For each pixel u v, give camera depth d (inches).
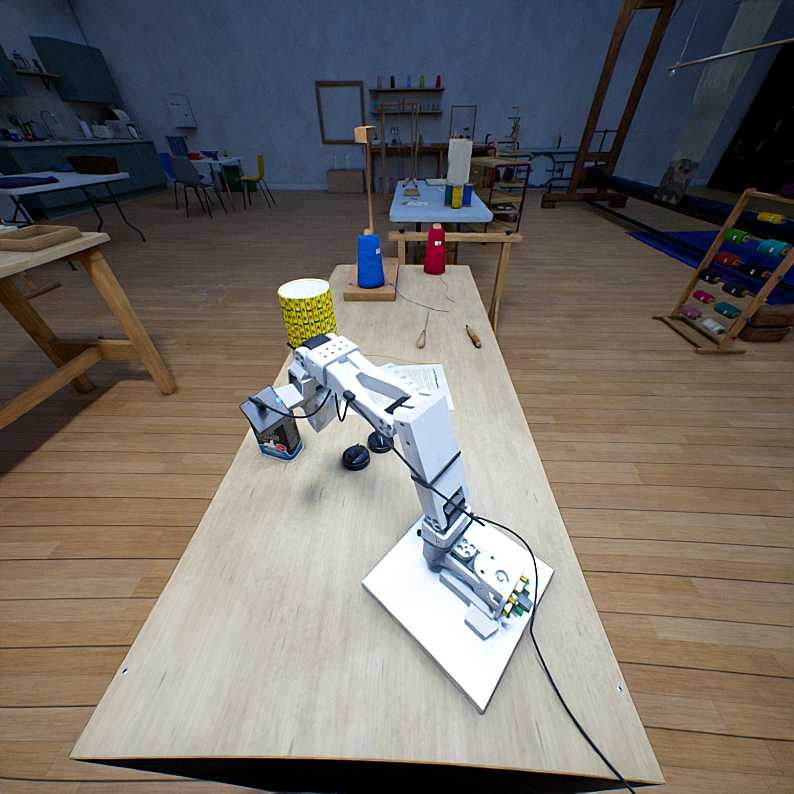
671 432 69.11
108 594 46.17
